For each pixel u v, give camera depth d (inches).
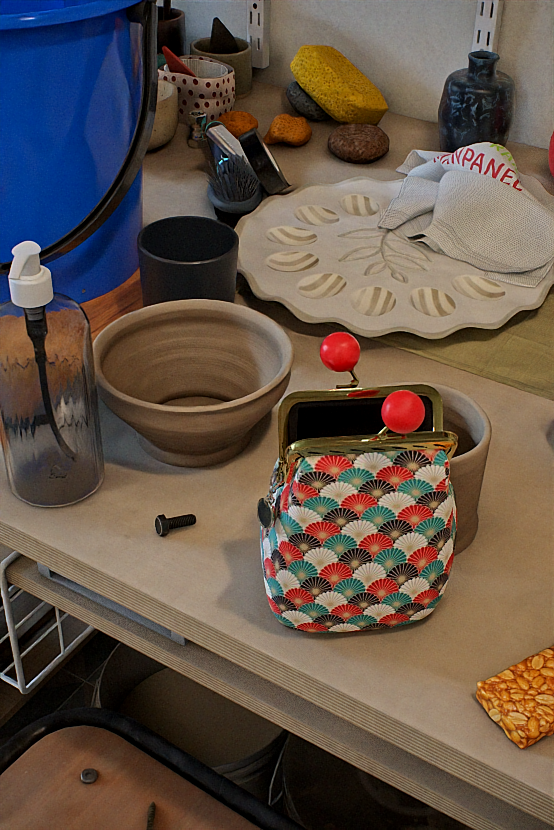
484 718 24.42
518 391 34.90
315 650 25.96
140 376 33.00
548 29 48.54
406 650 26.00
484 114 47.69
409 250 40.95
